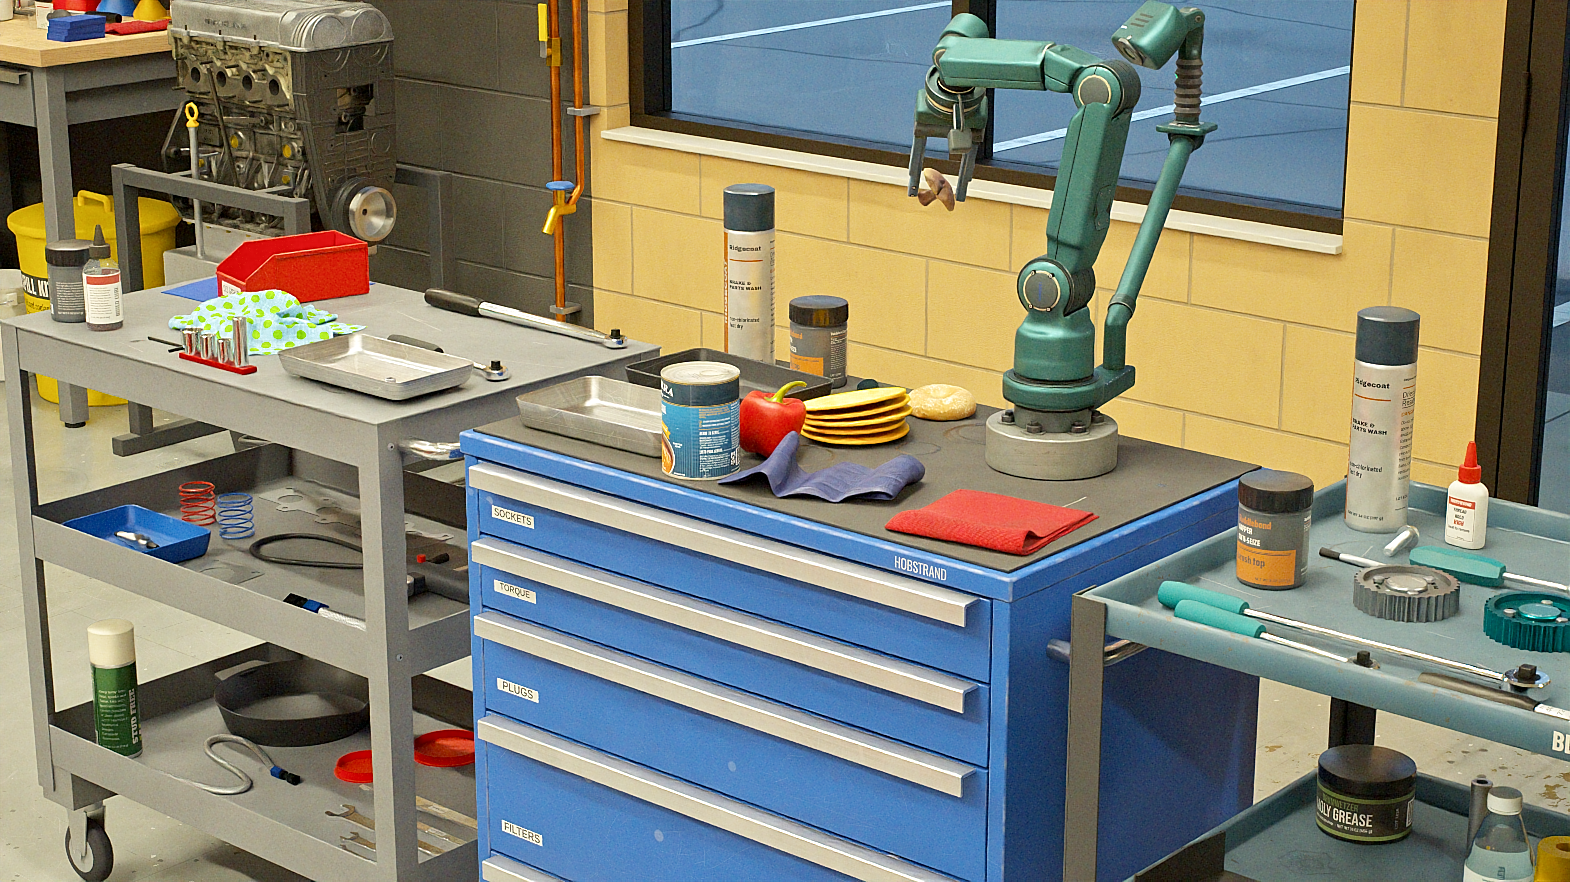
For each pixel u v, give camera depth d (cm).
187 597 363.2
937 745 279.8
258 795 383.7
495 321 378.0
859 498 292.5
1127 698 290.0
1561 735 228.8
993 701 273.6
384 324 376.3
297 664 421.0
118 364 362.2
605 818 316.7
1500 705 232.5
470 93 611.1
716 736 301.4
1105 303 508.0
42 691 392.0
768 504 290.4
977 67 295.4
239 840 367.3
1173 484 297.5
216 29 583.9
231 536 394.2
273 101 576.5
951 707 274.0
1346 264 472.4
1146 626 255.2
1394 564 269.6
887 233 539.4
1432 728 460.2
